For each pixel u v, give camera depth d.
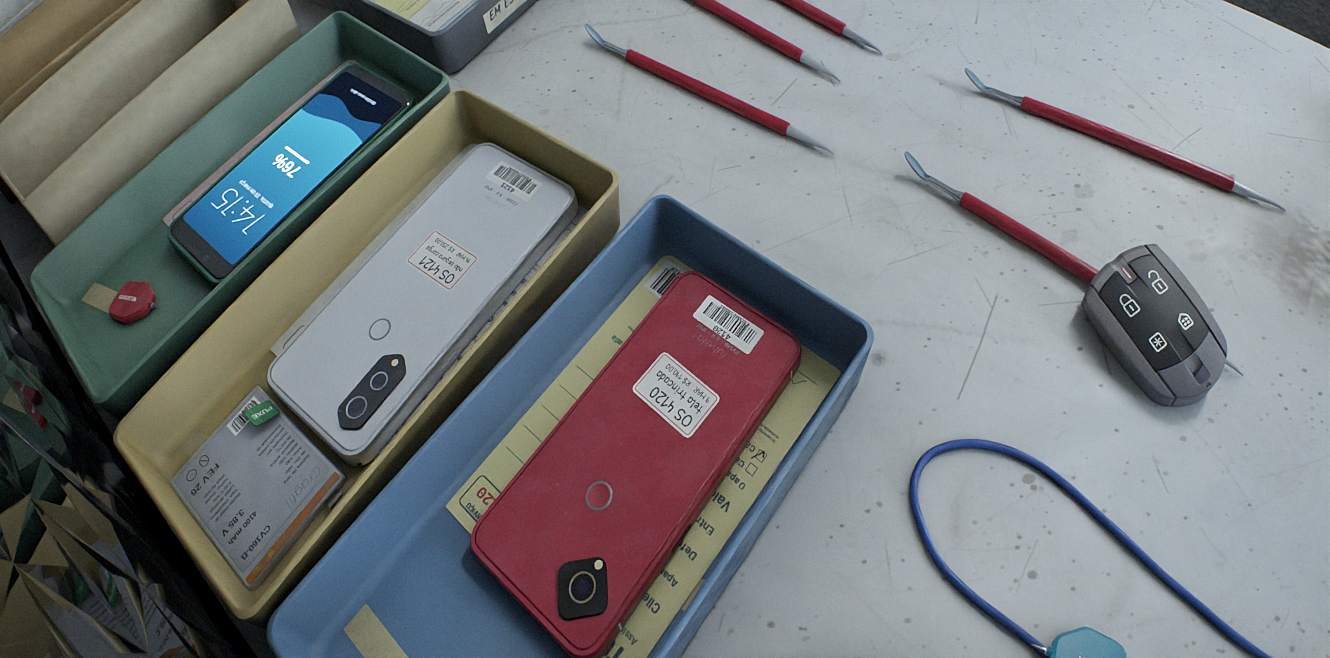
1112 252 0.354
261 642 0.290
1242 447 0.296
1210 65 0.420
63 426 0.285
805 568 0.289
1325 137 0.383
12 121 0.422
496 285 0.359
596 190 0.384
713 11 0.478
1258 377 0.312
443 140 0.417
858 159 0.401
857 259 0.365
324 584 0.277
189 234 0.397
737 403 0.314
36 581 0.156
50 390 0.310
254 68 0.466
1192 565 0.273
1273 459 0.291
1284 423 0.299
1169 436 0.302
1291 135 0.386
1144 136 0.393
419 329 0.349
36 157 0.443
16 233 0.440
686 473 0.299
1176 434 0.302
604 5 0.497
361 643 0.283
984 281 0.352
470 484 0.315
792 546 0.294
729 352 0.328
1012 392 0.320
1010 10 0.459
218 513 0.313
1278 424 0.299
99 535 0.226
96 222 0.395
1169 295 0.315
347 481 0.321
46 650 0.135
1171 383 0.303
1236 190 0.365
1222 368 0.299
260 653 0.288
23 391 0.263
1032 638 0.264
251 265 0.363
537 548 0.288
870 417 0.320
